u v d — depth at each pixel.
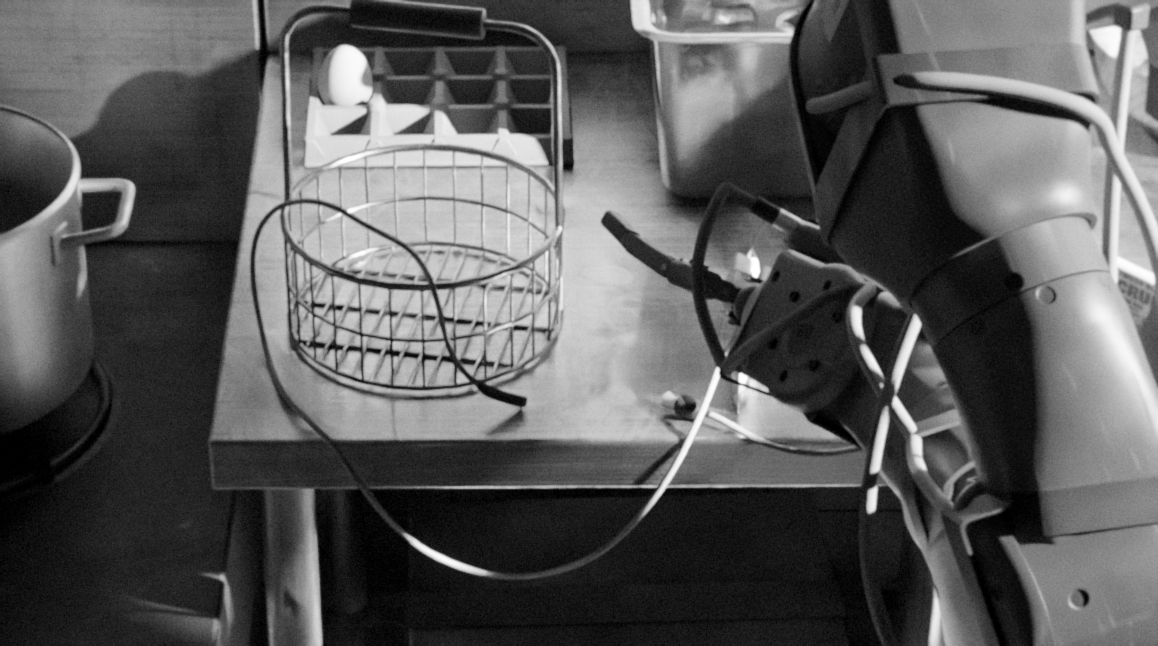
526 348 1.913
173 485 2.079
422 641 2.209
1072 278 1.189
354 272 1.997
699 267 1.533
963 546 1.196
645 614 2.236
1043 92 1.182
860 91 1.191
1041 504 1.191
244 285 1.980
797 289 1.493
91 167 2.341
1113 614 1.193
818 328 1.460
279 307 1.955
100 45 2.279
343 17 2.274
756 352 1.505
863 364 1.373
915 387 1.405
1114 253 1.317
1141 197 1.238
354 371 1.880
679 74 2.013
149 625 1.938
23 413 2.051
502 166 2.132
